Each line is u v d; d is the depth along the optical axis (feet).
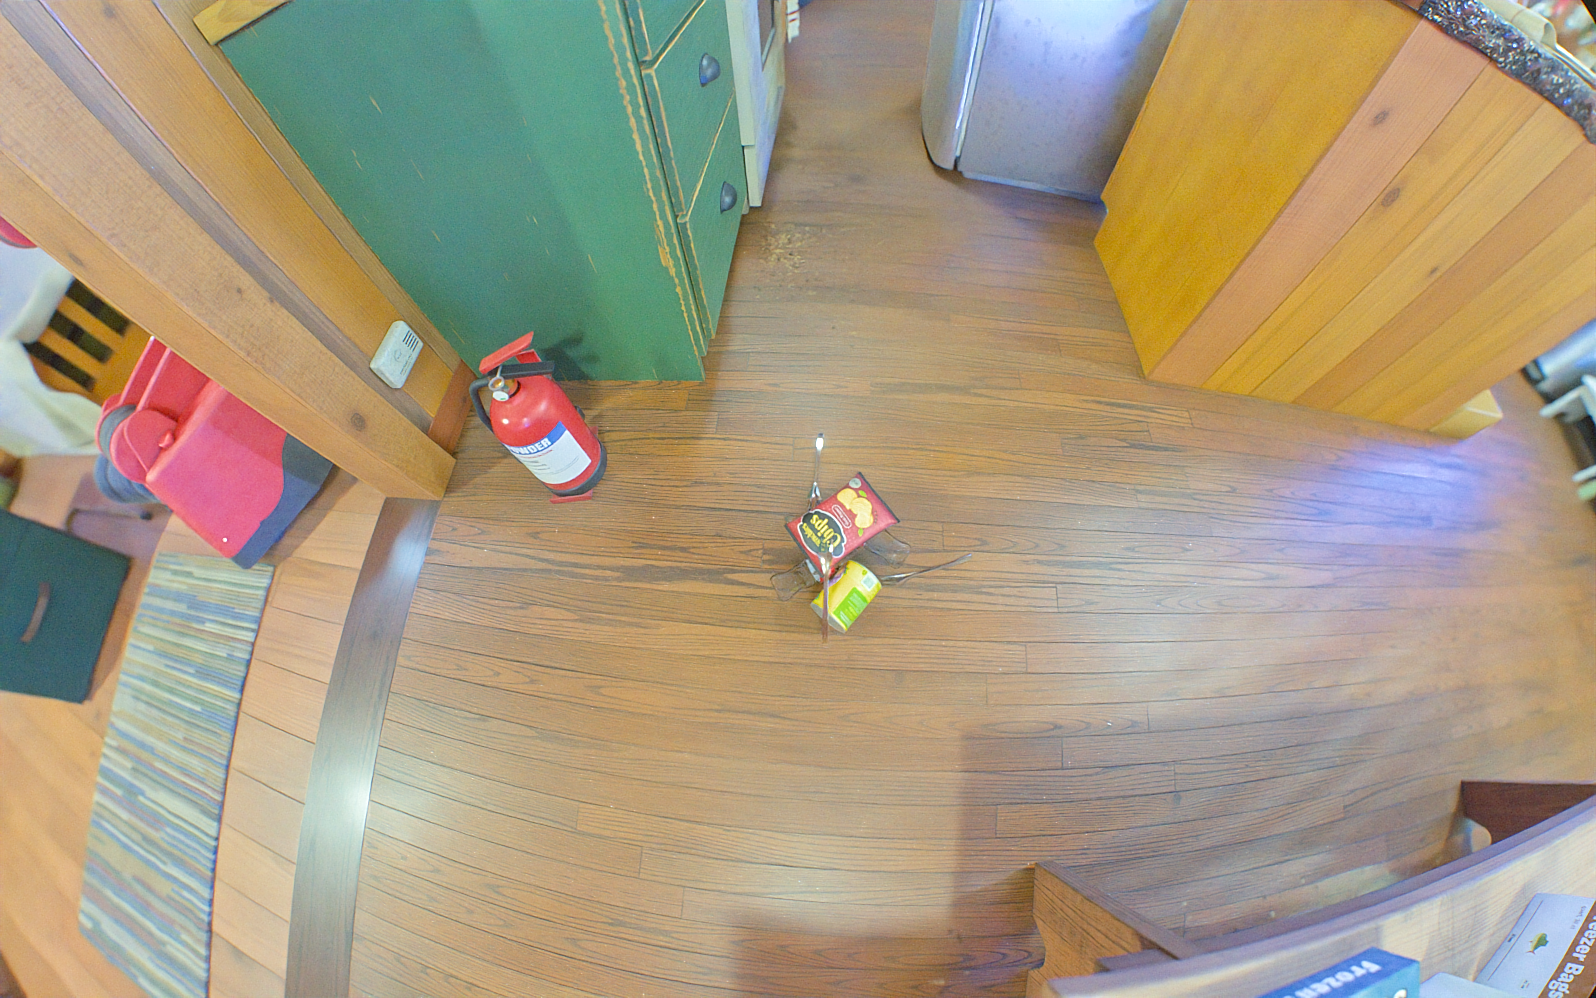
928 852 2.300
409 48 1.397
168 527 3.406
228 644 2.867
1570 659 2.003
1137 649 2.651
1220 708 2.444
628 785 2.517
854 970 2.059
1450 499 2.834
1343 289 2.193
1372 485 2.962
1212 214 2.501
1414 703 2.219
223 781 2.416
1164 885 2.069
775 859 2.332
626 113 1.776
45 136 0.645
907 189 4.523
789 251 4.155
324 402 2.217
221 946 1.919
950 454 3.255
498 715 2.688
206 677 2.755
